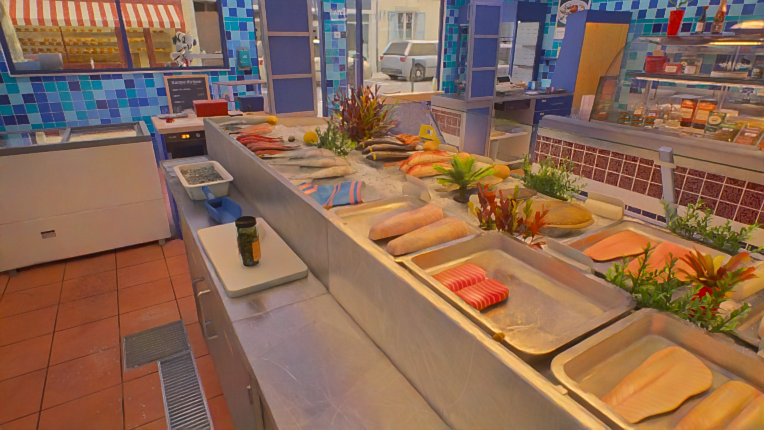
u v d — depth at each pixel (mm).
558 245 820
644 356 607
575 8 5865
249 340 839
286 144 1823
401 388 726
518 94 4883
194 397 1860
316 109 3387
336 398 705
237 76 5545
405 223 966
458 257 867
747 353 558
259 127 1967
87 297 2547
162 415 1752
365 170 1469
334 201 1137
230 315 915
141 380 1931
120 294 2579
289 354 803
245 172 1525
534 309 712
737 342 689
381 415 673
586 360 567
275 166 1497
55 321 2329
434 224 939
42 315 2379
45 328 2273
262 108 3637
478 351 556
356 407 688
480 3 3919
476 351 559
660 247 936
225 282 1002
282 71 3167
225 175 1652
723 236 972
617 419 459
